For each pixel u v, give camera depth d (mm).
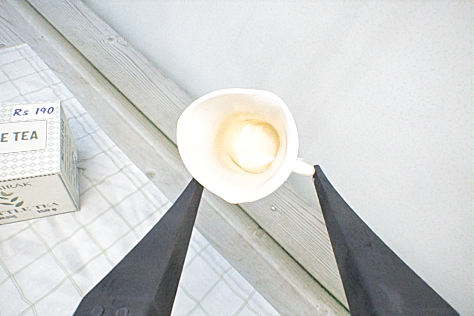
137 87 441
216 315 280
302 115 367
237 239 334
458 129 254
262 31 340
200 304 282
